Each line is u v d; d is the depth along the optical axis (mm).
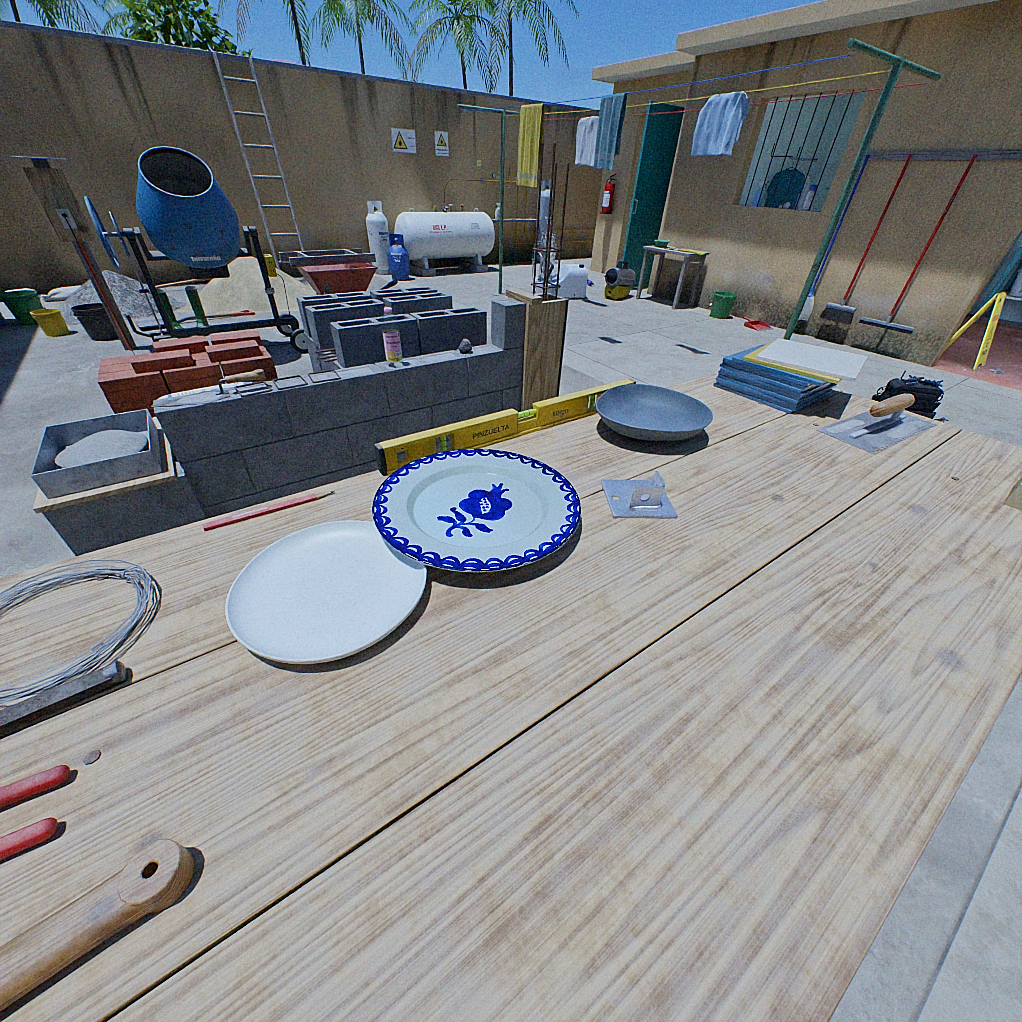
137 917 286
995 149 3356
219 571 547
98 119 4620
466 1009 267
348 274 3727
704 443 865
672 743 399
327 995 270
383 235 6387
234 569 550
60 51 4281
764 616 521
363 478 723
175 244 2936
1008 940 938
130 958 279
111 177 4874
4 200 4548
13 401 2812
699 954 290
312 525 623
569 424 910
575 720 412
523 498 669
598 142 3400
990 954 920
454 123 6455
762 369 1004
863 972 892
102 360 2116
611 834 341
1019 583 581
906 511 704
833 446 874
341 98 5612
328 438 1835
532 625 498
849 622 518
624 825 346
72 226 3092
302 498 661
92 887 306
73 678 428
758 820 353
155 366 2021
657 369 3737
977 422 3096
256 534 604
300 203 5926
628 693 436
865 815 358
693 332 4716
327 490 692
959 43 3335
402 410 1963
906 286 3960
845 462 824
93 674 411
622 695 434
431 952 286
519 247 8038
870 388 3558
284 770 369
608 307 5507
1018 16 3090
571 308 5392
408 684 435
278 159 5343
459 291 5942
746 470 788
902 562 606
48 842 325
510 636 485
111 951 281
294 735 392
